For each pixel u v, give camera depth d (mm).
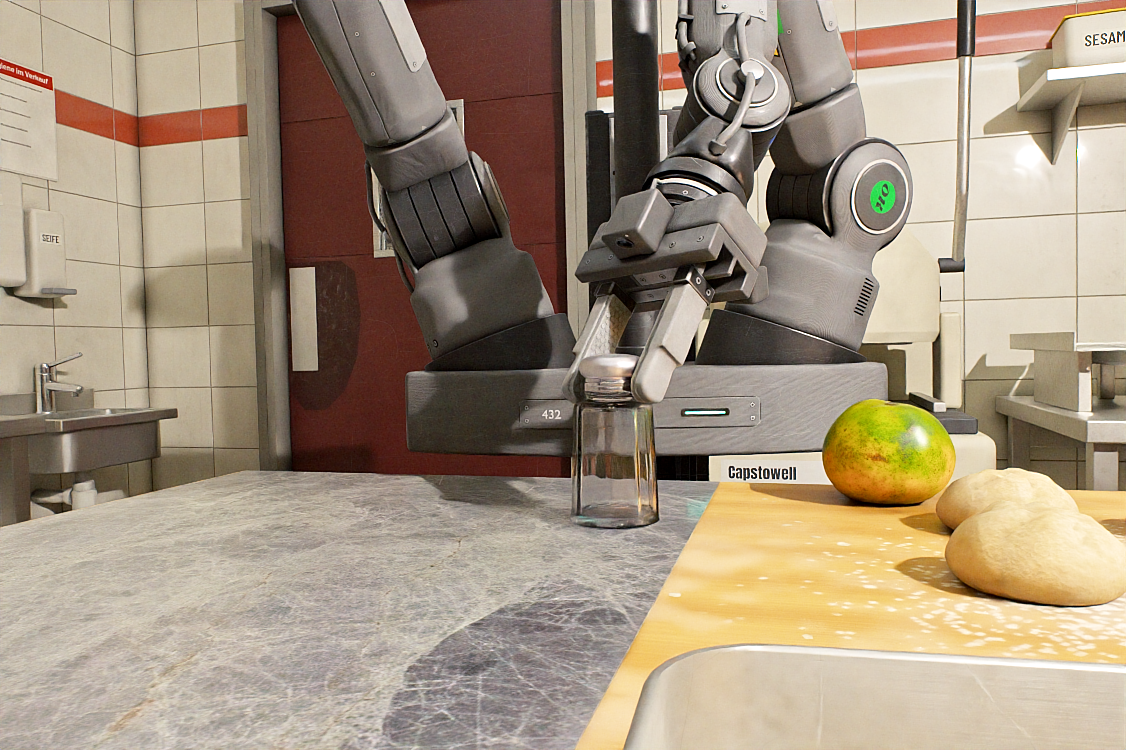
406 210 806
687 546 421
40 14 2350
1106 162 1939
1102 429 1383
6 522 1754
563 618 309
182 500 579
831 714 144
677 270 480
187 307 2667
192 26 2620
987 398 2028
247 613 323
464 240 824
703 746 145
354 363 2486
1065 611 309
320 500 567
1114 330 1947
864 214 757
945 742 140
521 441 750
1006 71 1988
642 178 901
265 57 2469
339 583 362
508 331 783
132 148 2669
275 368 2498
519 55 2305
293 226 2526
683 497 548
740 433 725
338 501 561
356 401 2489
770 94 532
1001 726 138
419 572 377
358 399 2487
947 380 1667
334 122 2473
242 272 2605
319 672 262
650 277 503
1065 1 1948
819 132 747
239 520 505
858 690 143
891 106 2062
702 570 376
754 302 578
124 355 2627
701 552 408
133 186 2671
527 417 746
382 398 2465
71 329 2436
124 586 365
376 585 358
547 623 304
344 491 601
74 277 2448
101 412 2419
